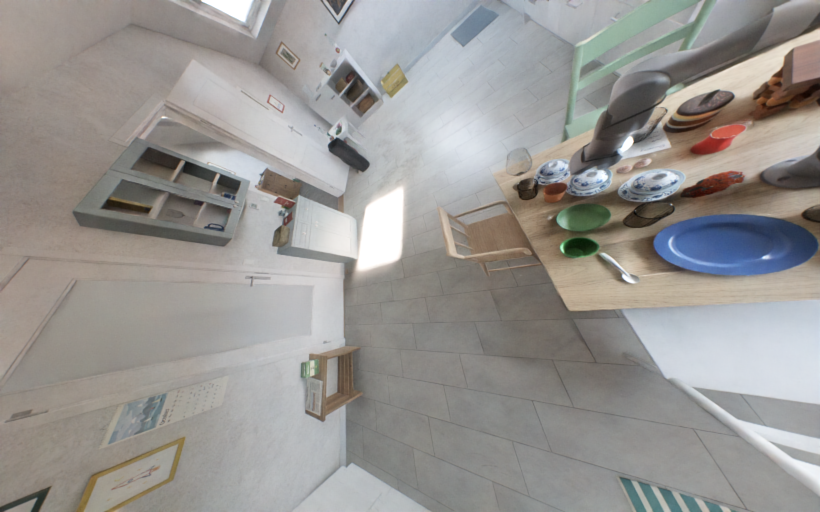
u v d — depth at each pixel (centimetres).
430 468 129.0
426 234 189.8
